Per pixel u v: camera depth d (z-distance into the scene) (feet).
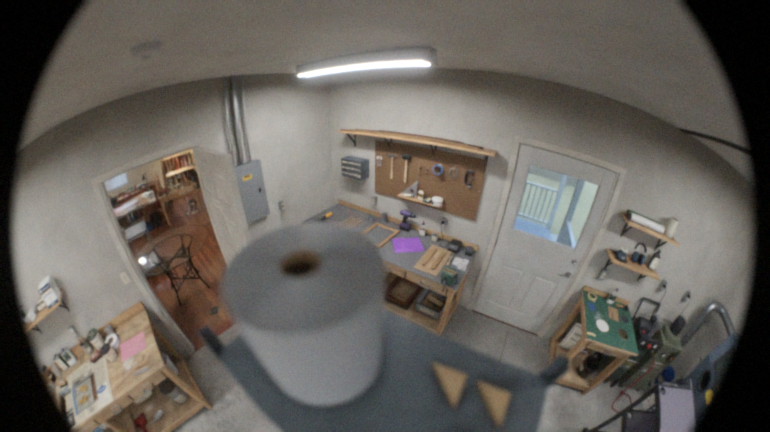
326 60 4.842
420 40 3.181
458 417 1.308
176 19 1.109
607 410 4.017
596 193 4.859
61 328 1.733
